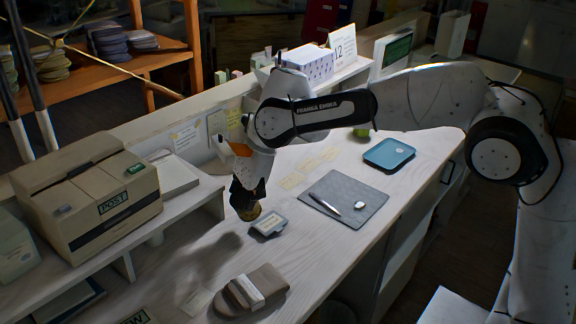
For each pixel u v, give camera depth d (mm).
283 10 3593
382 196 1219
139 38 1292
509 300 704
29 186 771
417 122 673
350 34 1604
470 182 2692
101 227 810
